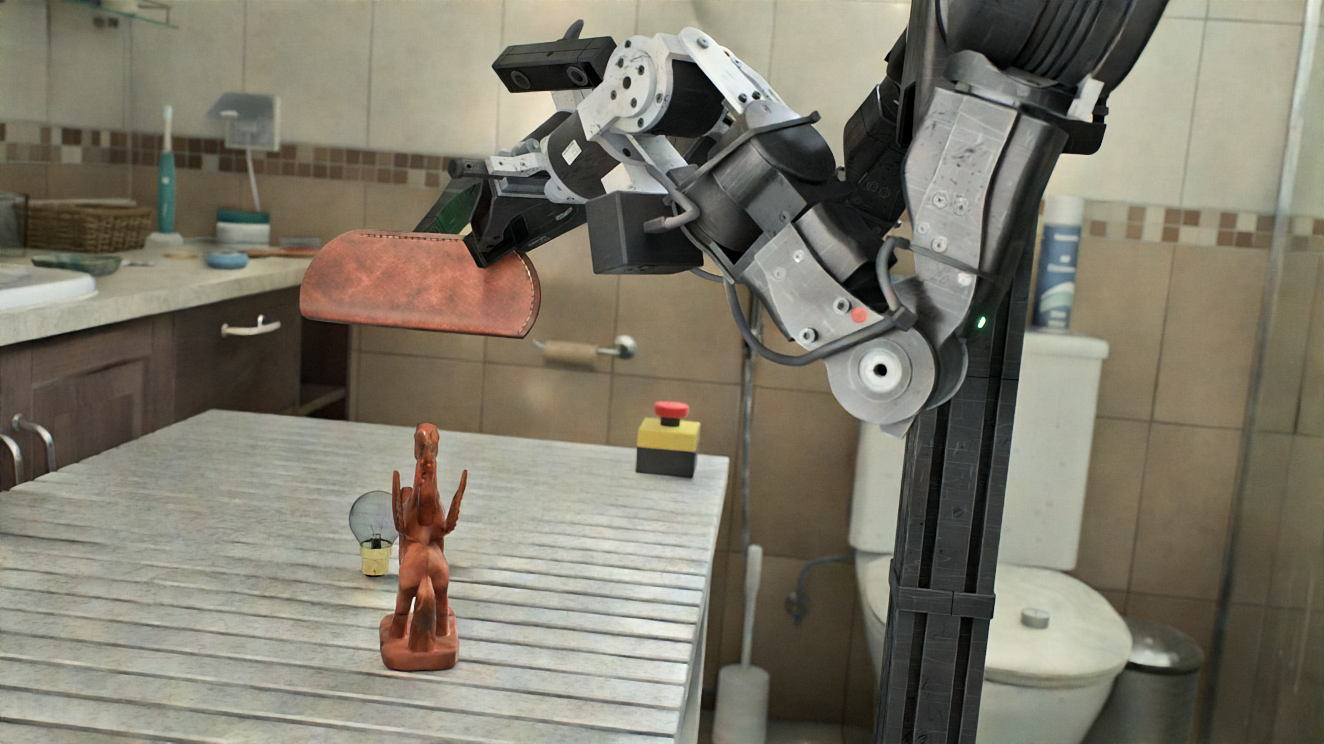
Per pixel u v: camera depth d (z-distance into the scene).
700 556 1.140
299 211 2.424
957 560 0.814
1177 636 2.181
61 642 0.844
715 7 2.282
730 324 2.360
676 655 0.899
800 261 0.670
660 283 2.364
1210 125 2.213
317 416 2.432
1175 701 2.125
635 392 2.400
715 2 2.281
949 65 0.649
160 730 0.728
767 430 2.380
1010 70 0.699
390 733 0.753
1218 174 2.223
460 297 0.904
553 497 1.307
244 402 1.947
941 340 0.648
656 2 2.293
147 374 1.644
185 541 1.076
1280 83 2.190
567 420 2.422
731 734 2.288
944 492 0.809
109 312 1.483
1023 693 1.651
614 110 0.729
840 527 2.391
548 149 0.788
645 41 0.715
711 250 0.722
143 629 0.876
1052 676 1.616
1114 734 2.149
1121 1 0.595
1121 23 0.610
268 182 2.423
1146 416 2.296
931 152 0.648
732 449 2.394
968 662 0.823
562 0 2.311
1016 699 1.654
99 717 0.739
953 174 0.639
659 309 2.371
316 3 2.364
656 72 0.709
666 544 1.174
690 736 1.558
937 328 0.648
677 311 2.368
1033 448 2.118
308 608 0.939
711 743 2.328
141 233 2.146
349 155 2.398
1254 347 2.253
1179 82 2.209
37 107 2.131
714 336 2.367
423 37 2.350
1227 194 2.226
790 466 2.385
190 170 2.440
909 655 0.827
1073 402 2.099
